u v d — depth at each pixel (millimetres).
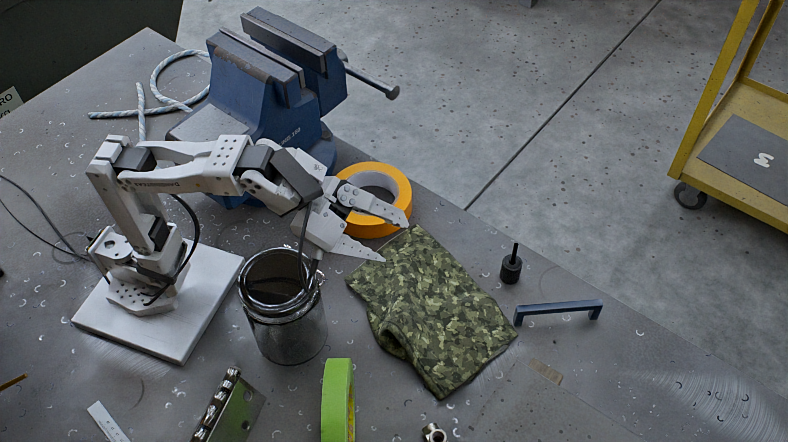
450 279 872
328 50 866
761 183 1950
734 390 774
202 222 942
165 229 762
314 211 639
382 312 838
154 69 1153
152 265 760
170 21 1600
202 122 879
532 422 710
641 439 696
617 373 791
